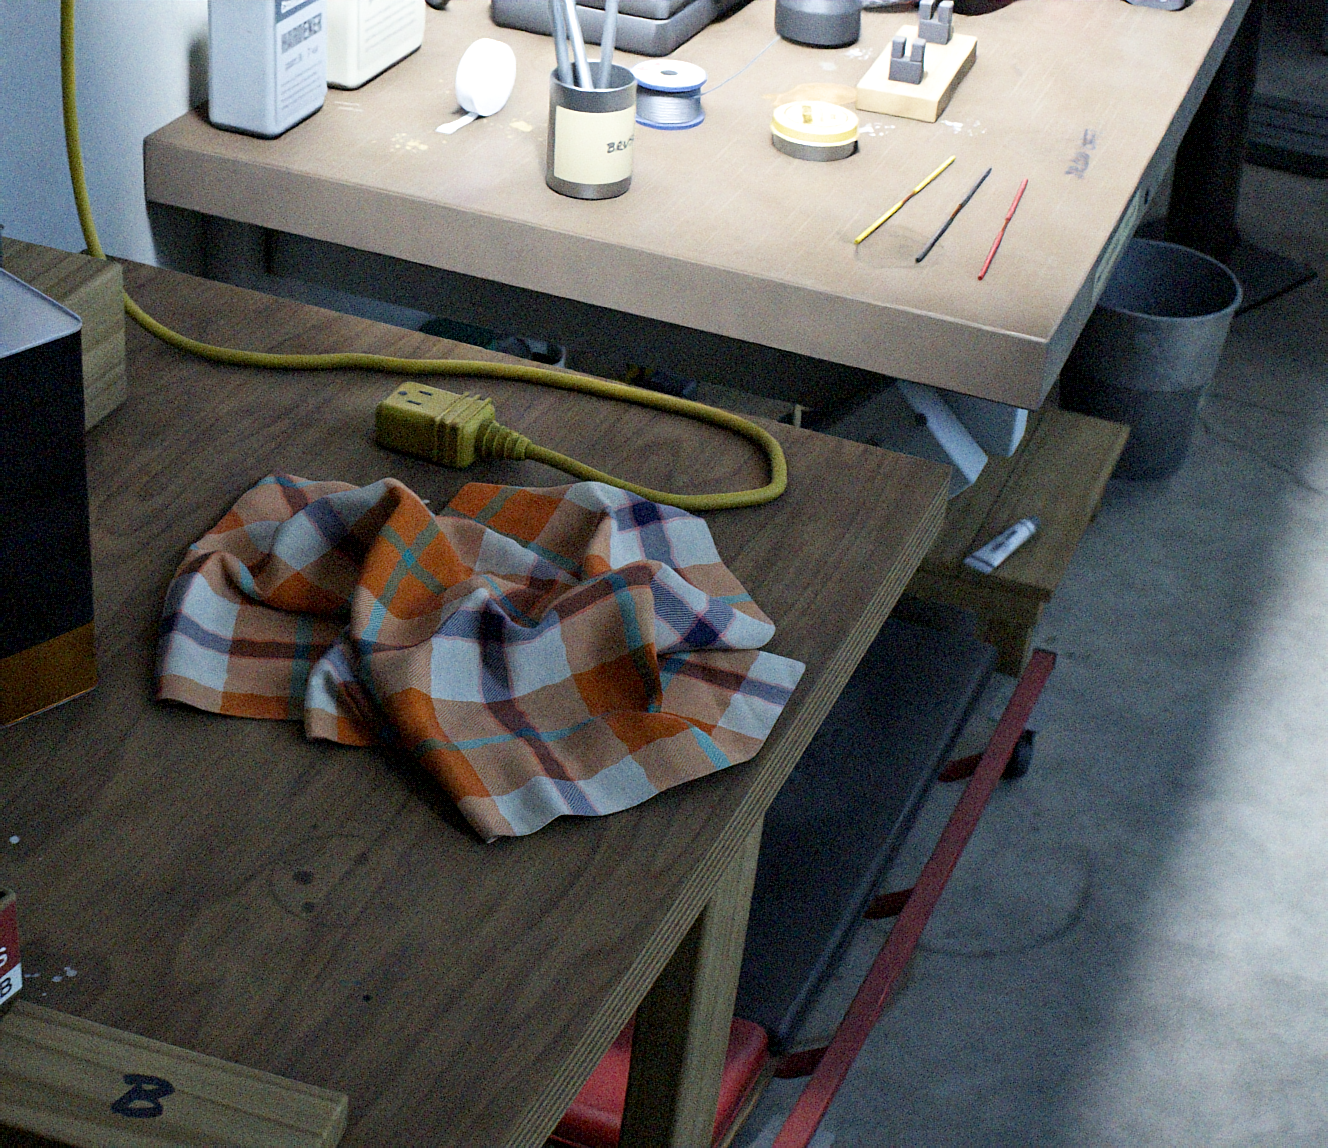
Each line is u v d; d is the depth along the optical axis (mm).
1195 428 3120
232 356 1421
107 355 1353
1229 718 2512
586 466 1275
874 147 1584
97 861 1009
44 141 1530
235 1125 837
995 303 1362
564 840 1010
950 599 2626
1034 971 2165
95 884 995
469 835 1017
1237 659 2615
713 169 1554
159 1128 837
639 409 1360
